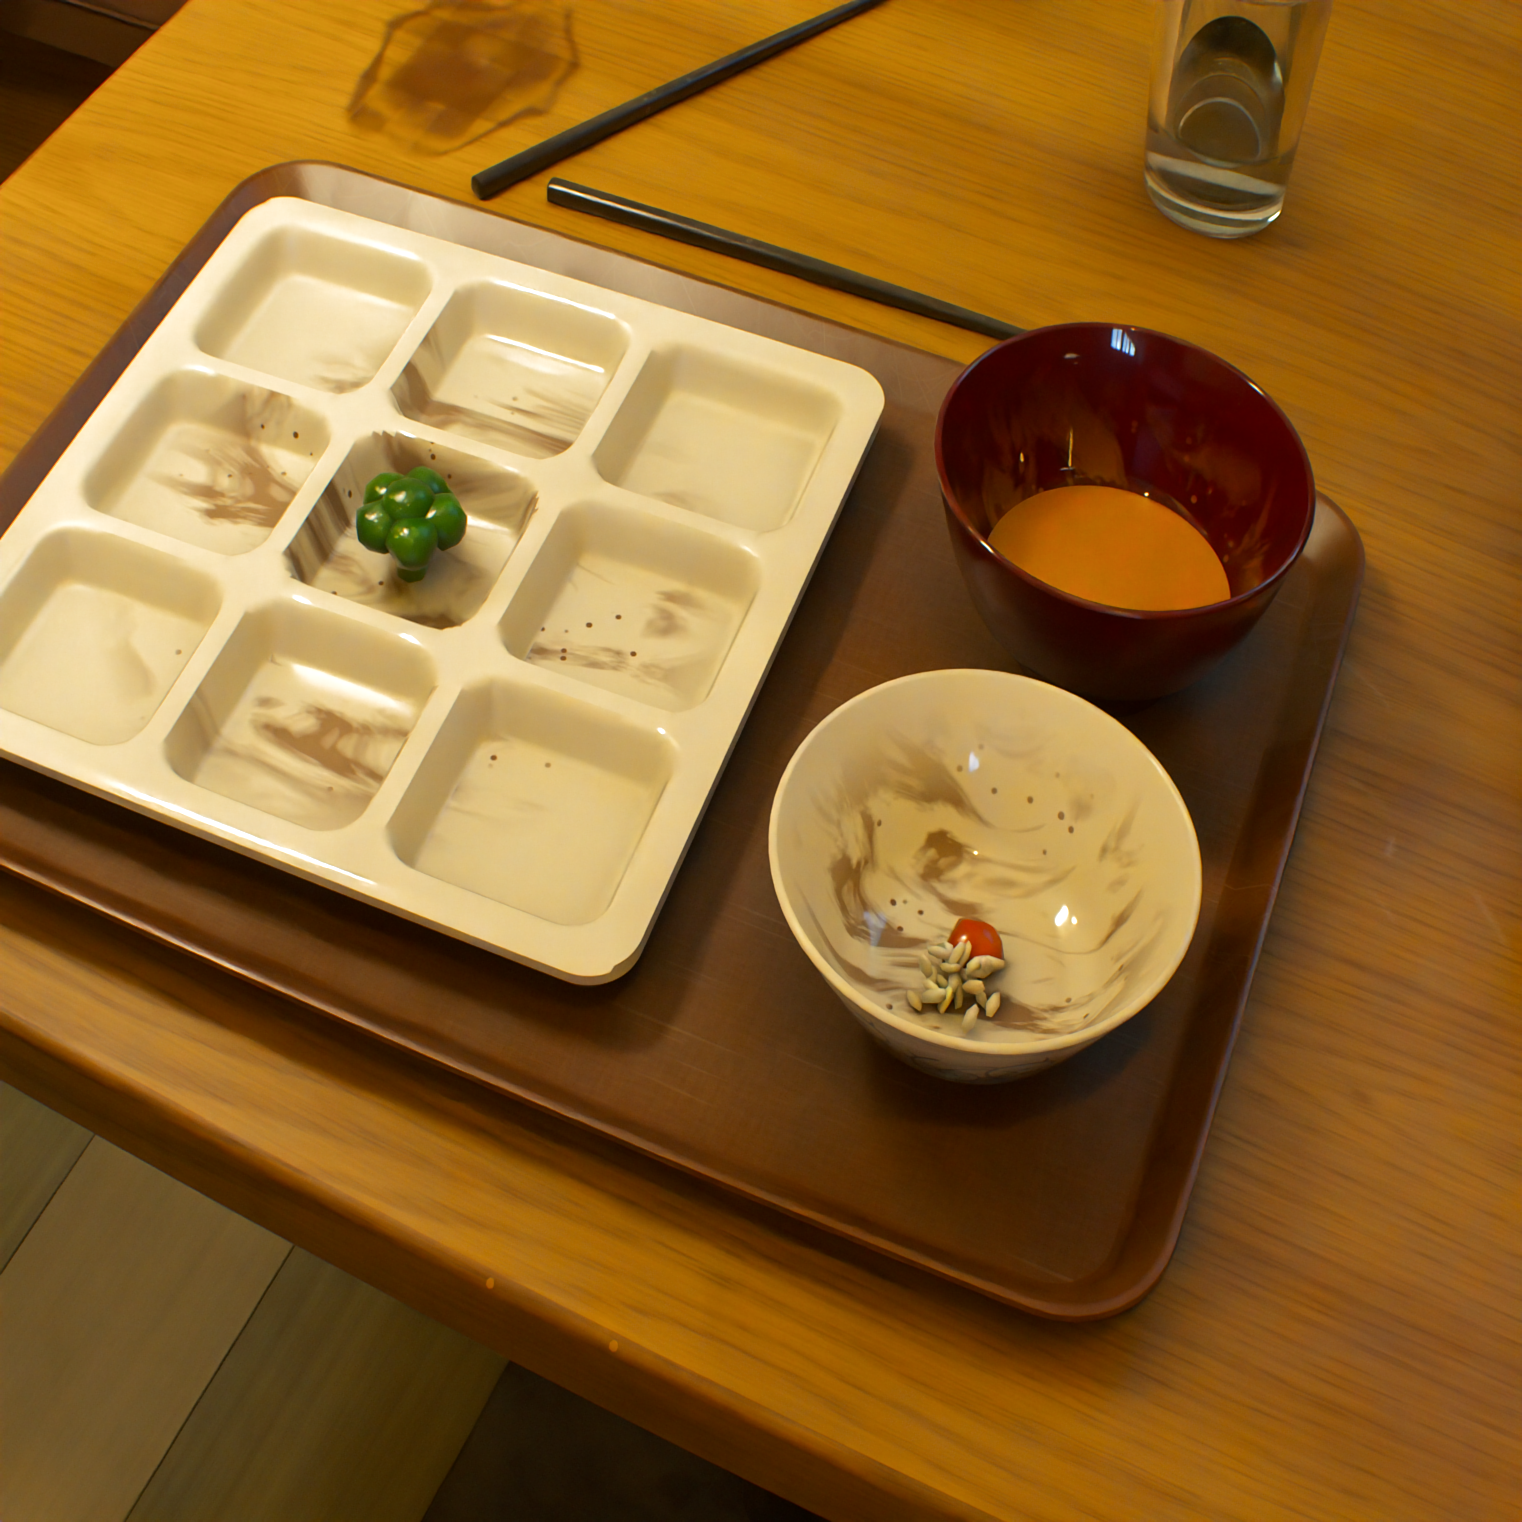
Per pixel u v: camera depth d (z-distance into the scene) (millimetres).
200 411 804
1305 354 878
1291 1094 677
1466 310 902
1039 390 764
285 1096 659
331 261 851
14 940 686
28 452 784
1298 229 926
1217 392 756
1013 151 945
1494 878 729
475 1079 644
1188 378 760
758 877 706
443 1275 635
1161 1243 623
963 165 937
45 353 844
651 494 795
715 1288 630
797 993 681
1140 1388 618
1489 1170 663
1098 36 1001
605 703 716
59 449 793
